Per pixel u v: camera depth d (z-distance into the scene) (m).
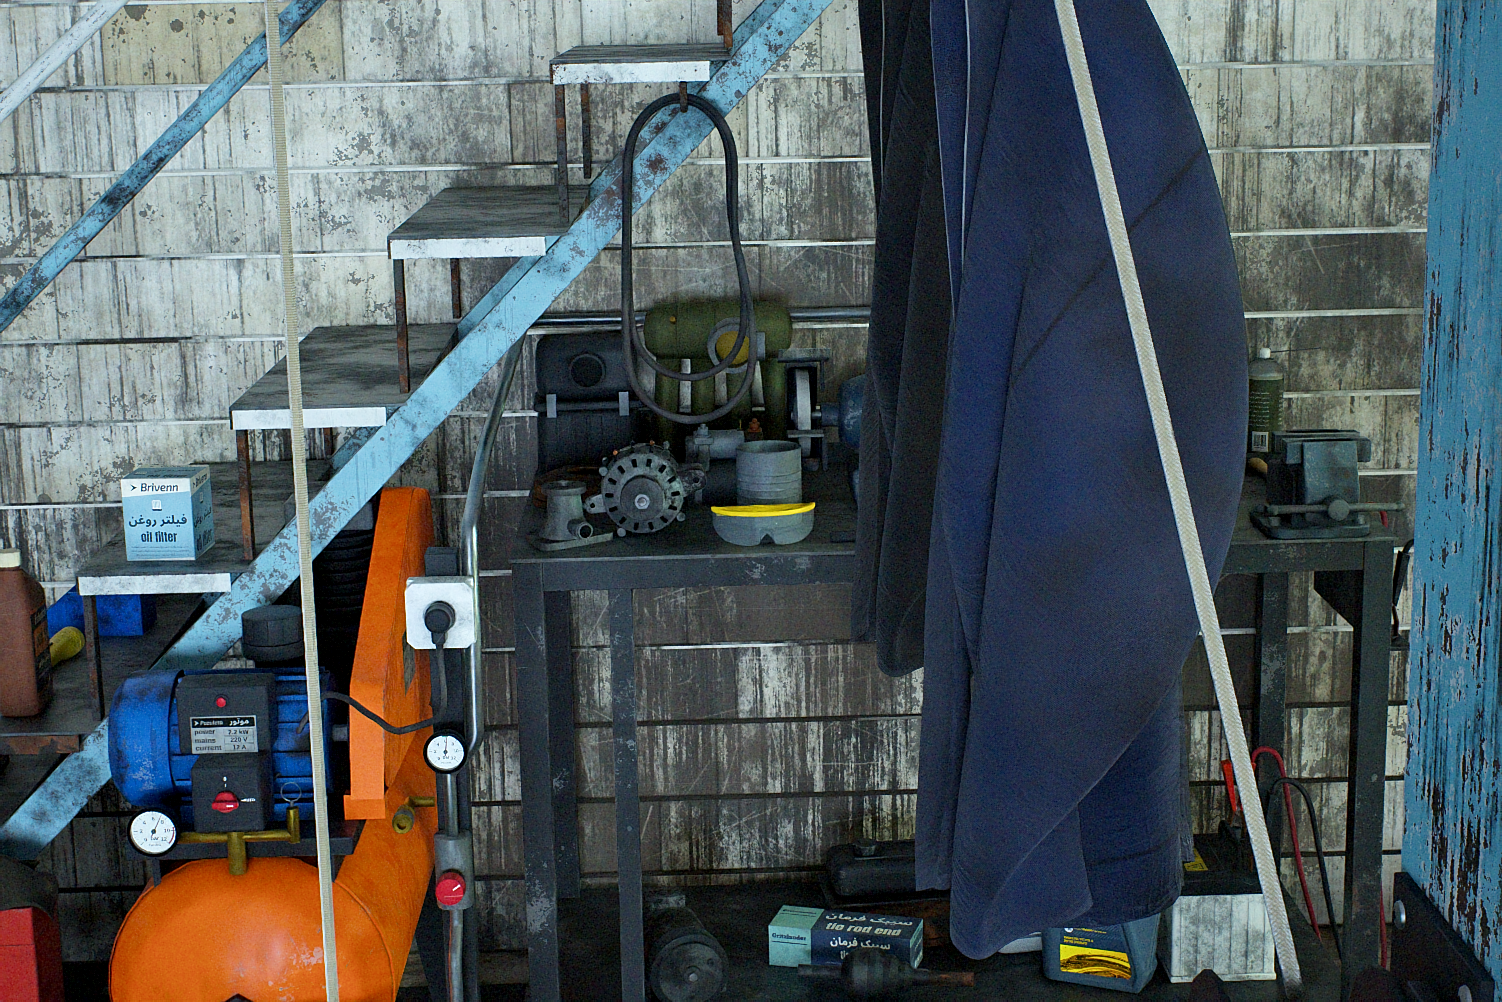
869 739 4.239
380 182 4.003
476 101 3.979
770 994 3.789
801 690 4.216
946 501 1.428
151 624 3.920
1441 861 0.935
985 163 1.371
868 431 2.104
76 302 4.032
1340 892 4.327
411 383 3.434
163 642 3.814
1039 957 3.911
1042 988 3.791
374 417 3.277
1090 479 1.355
